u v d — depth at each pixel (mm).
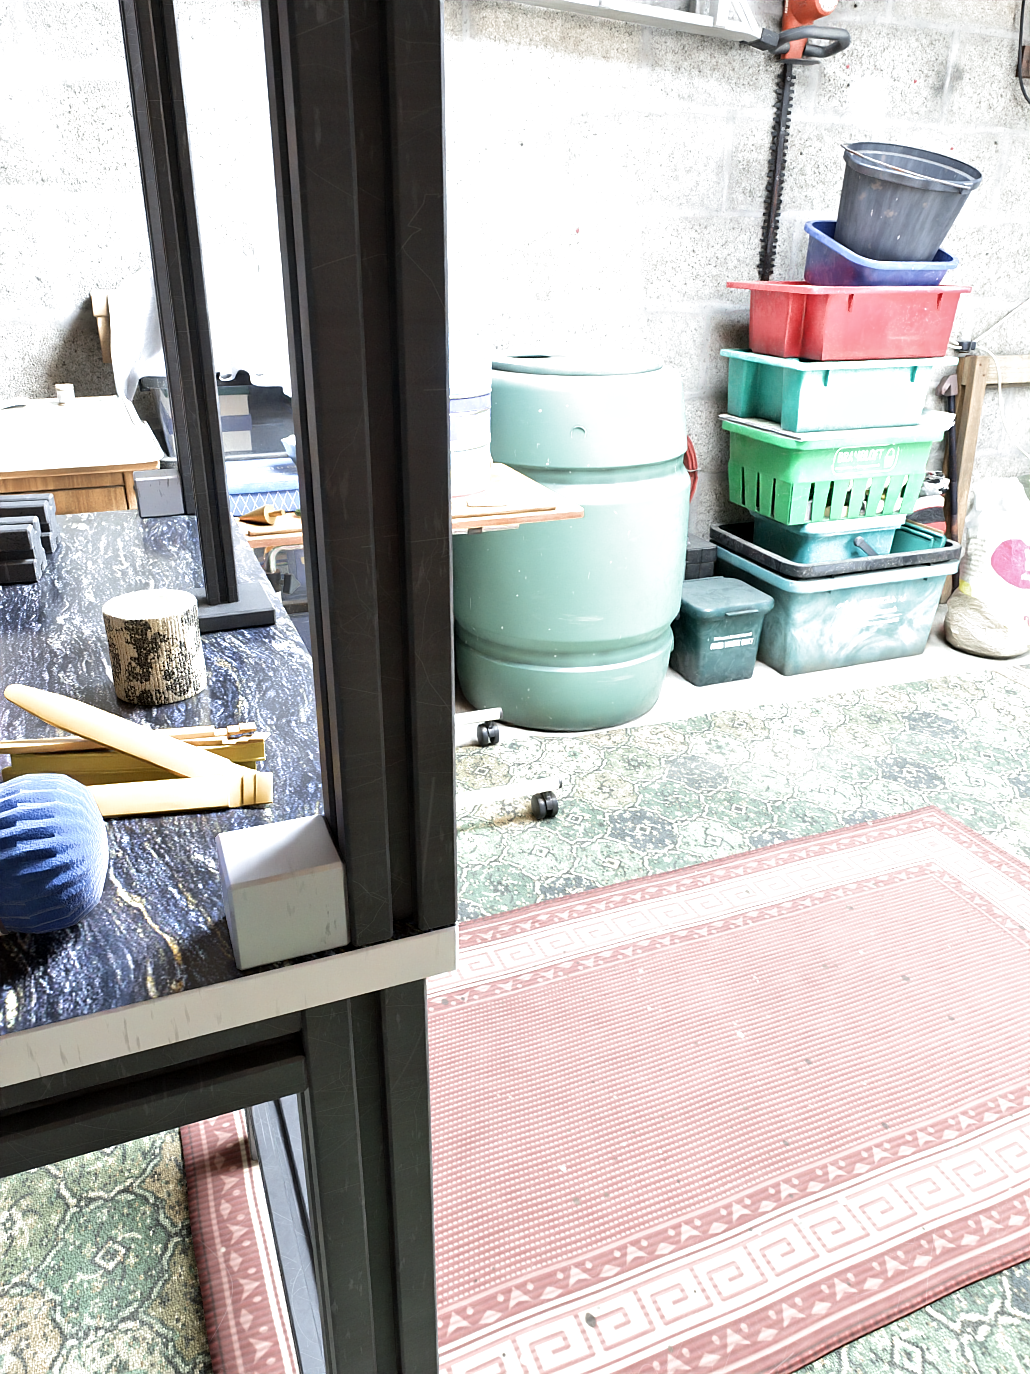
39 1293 1065
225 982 338
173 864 399
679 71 2359
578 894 1720
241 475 1640
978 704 2466
